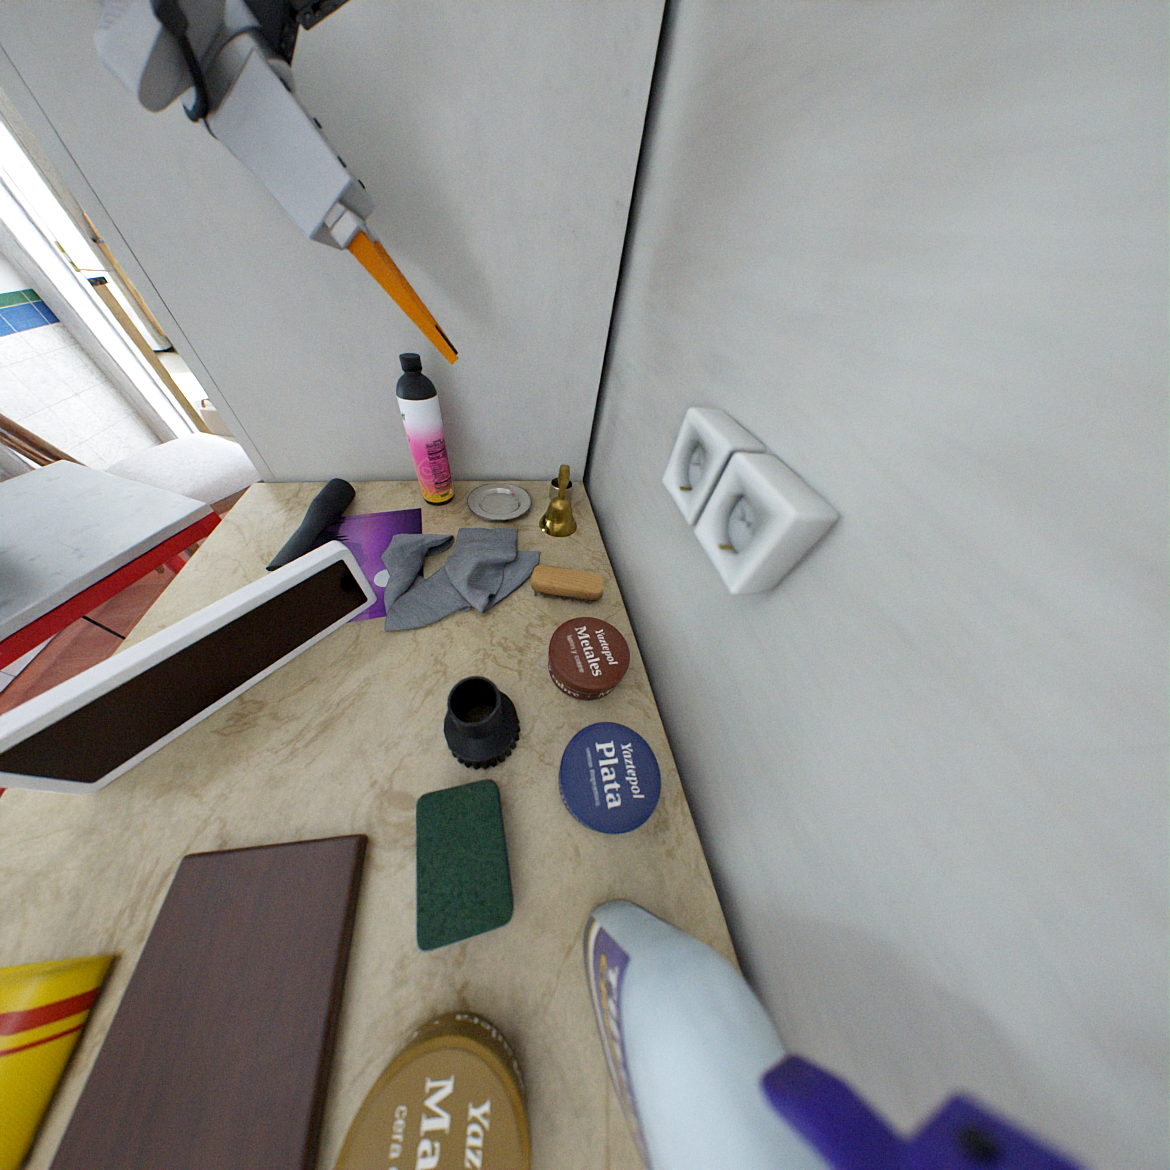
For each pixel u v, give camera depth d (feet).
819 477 0.546
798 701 0.612
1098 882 0.275
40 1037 0.512
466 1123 0.478
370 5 0.743
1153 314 0.237
